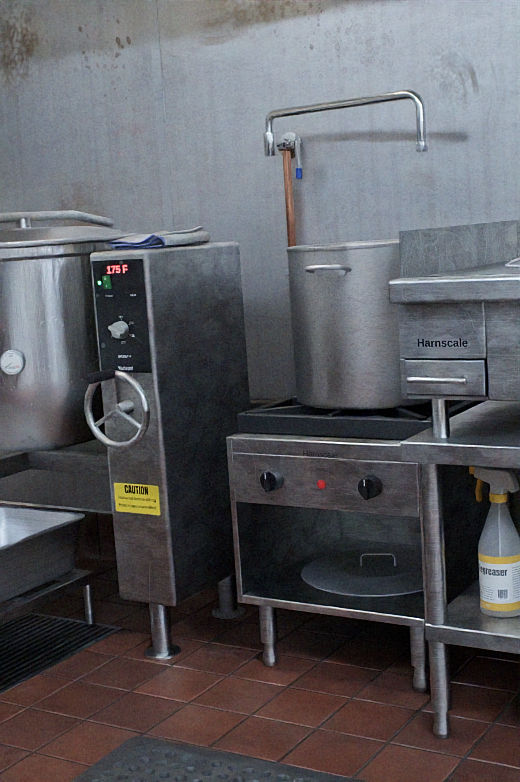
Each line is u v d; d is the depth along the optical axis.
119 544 2.718
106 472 3.419
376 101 2.687
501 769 2.084
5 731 2.384
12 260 2.699
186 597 2.701
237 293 2.864
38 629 2.981
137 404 2.620
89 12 3.292
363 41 2.870
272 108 3.034
